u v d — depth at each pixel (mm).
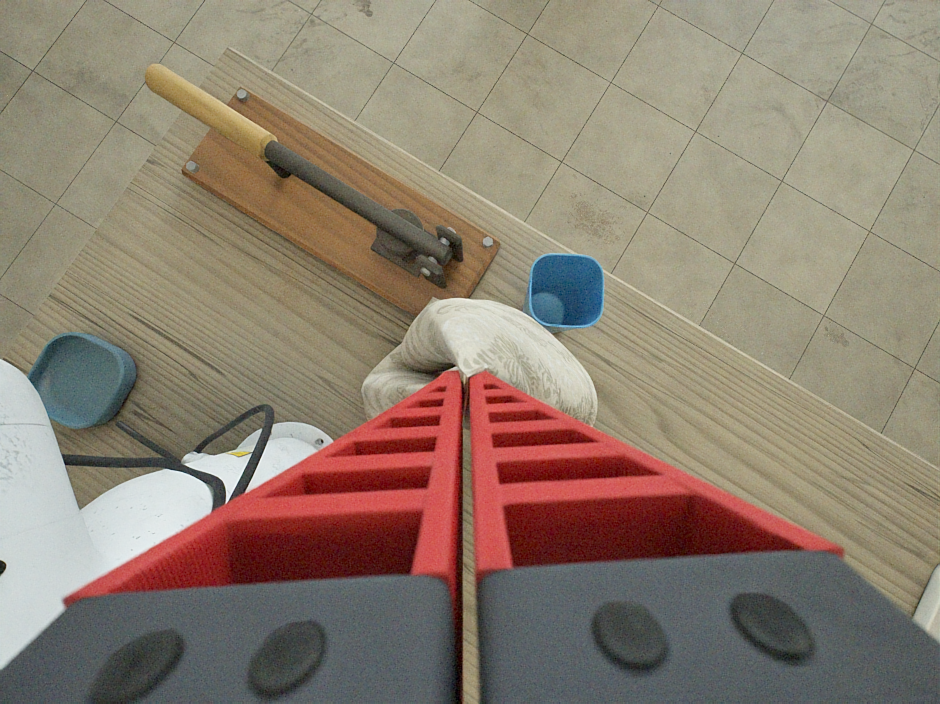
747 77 1279
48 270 1198
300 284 417
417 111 1255
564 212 1235
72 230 1209
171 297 414
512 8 1287
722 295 1220
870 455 411
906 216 1249
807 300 1223
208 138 408
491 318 155
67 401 400
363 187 406
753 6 1299
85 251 417
